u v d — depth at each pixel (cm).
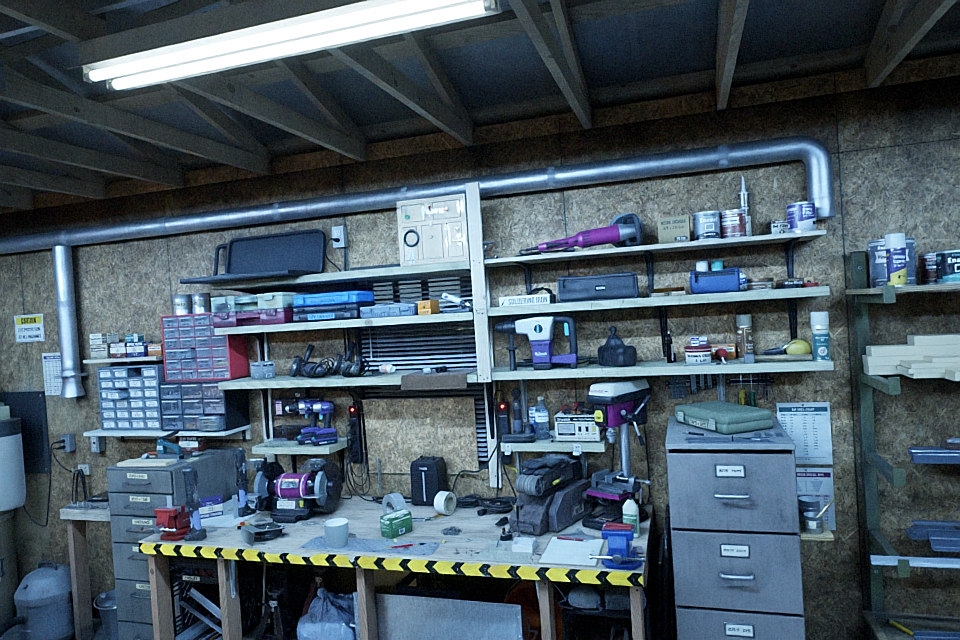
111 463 416.2
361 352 362.9
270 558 286.6
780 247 293.7
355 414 358.1
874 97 280.4
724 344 296.0
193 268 391.5
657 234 309.6
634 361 292.8
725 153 287.4
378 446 357.1
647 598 266.4
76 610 377.7
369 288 368.7
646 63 295.3
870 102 280.9
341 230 354.5
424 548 274.8
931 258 259.2
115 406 392.7
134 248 404.5
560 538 274.3
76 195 417.1
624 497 283.1
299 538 298.1
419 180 345.4
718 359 290.6
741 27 207.8
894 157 278.9
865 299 264.9
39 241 411.3
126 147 381.3
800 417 293.2
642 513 292.8
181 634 325.3
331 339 364.8
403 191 334.8
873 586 280.8
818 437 291.3
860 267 277.6
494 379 306.8
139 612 342.0
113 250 409.5
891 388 240.7
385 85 239.8
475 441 339.9
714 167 292.0
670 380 308.7
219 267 385.8
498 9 164.8
